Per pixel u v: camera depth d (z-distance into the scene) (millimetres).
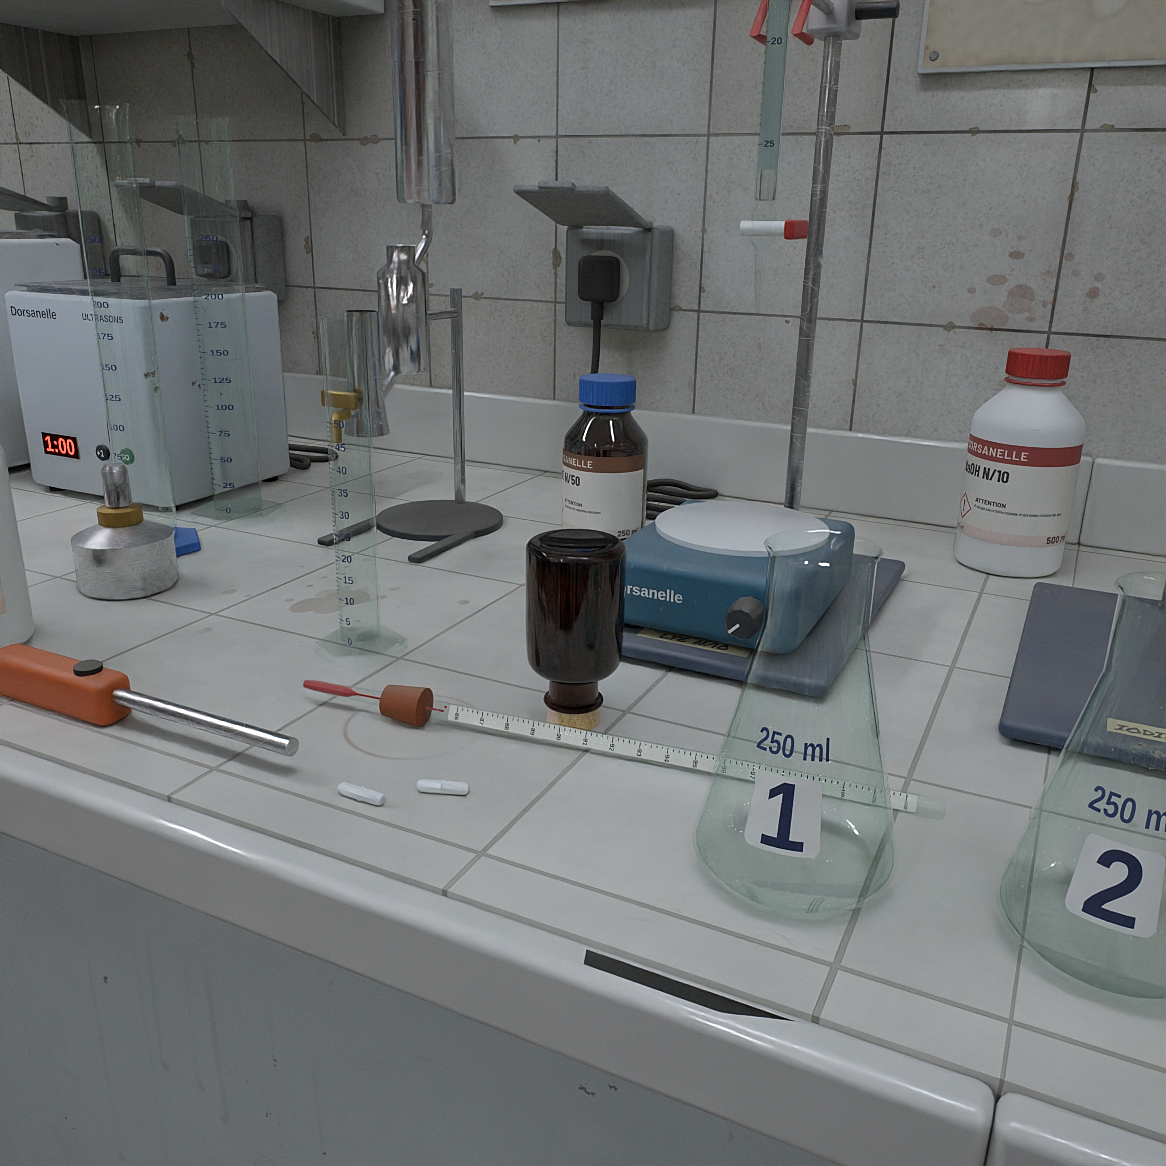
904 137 859
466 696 579
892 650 654
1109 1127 311
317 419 1196
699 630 610
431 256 1089
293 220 1153
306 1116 532
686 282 976
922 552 848
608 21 938
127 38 1181
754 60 893
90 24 1125
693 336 988
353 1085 507
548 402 1058
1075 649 625
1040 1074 330
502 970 384
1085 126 801
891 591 758
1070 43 783
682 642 622
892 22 838
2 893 601
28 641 639
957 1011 356
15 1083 662
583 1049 378
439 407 1117
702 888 418
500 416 1087
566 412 1051
